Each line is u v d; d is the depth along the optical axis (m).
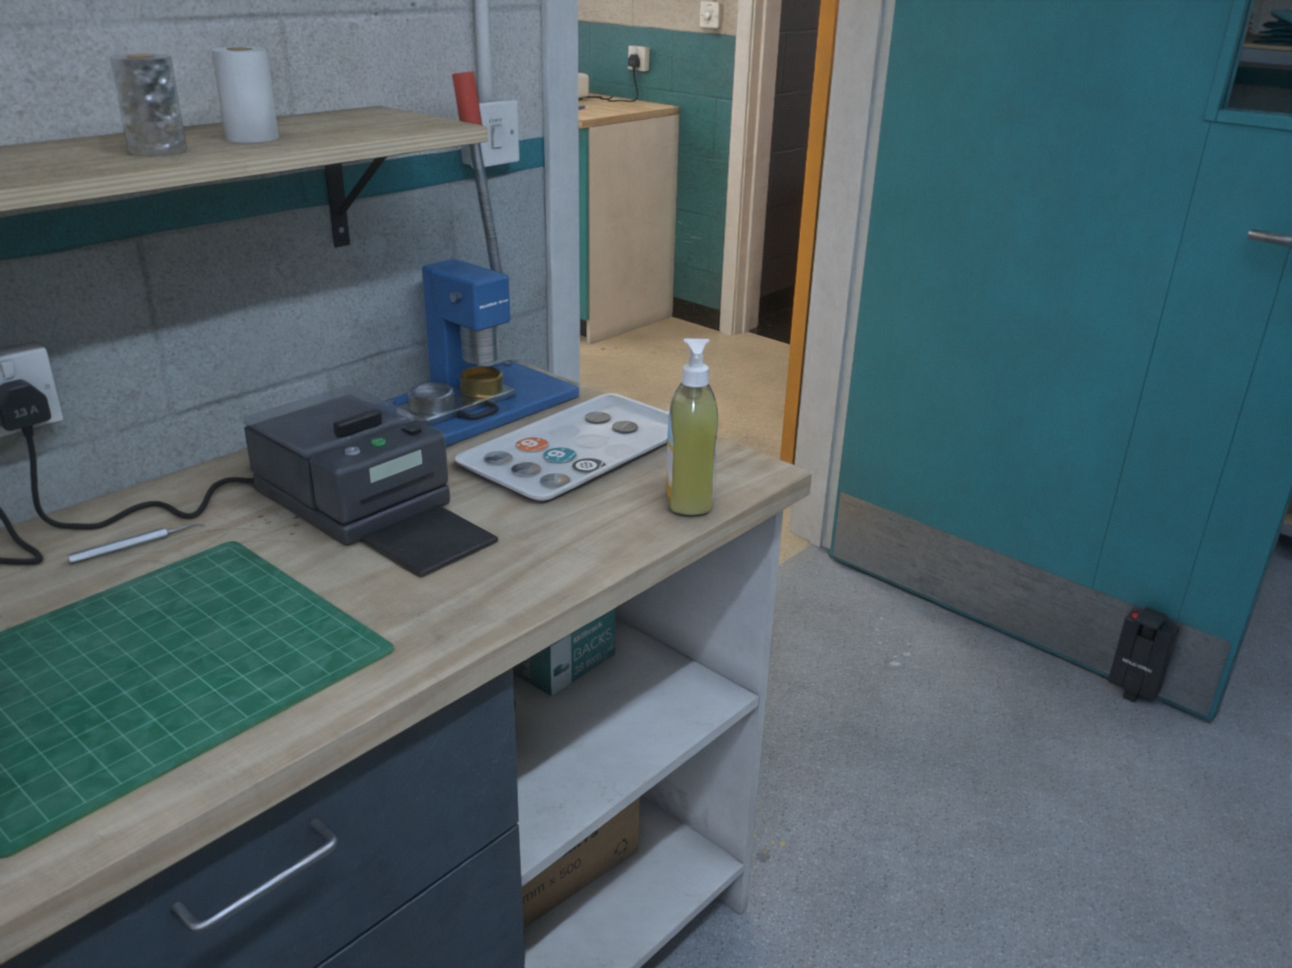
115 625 1.047
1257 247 1.897
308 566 1.157
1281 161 1.830
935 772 2.107
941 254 2.312
